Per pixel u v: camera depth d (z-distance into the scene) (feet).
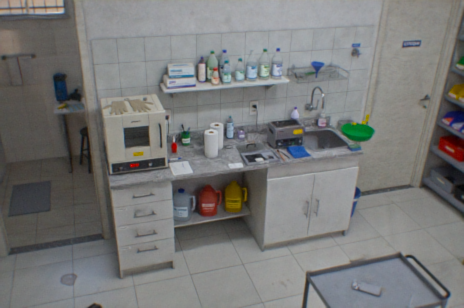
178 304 11.453
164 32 11.437
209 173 11.368
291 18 12.291
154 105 11.091
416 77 14.719
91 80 11.424
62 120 16.071
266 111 13.314
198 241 13.661
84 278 12.182
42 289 11.797
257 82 12.166
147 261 12.105
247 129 13.347
